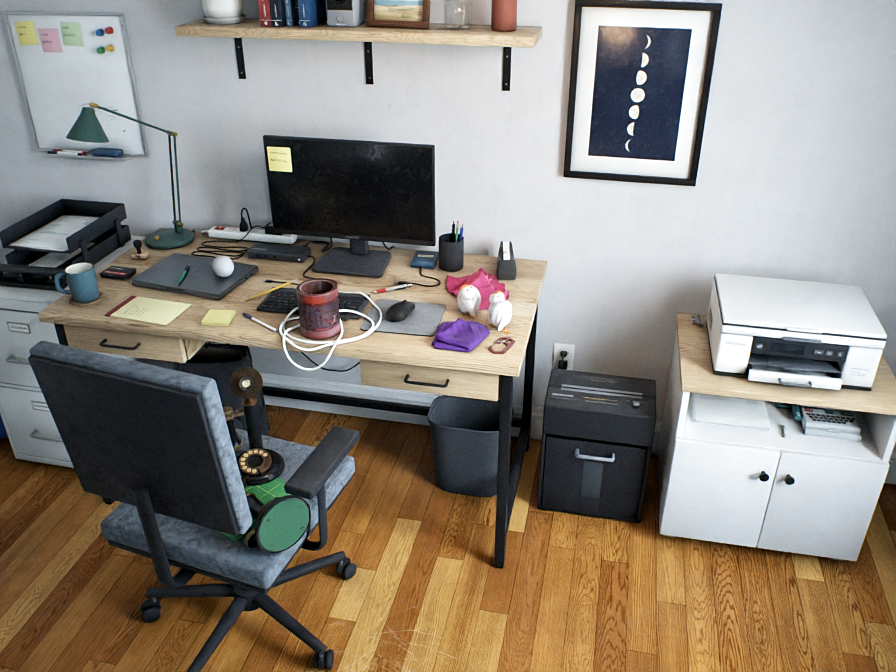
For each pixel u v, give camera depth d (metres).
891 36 2.094
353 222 2.483
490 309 2.146
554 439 2.466
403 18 2.232
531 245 2.606
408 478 2.762
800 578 2.352
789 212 2.376
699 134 2.303
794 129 2.260
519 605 2.268
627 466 2.456
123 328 2.215
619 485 2.498
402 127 2.507
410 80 2.430
